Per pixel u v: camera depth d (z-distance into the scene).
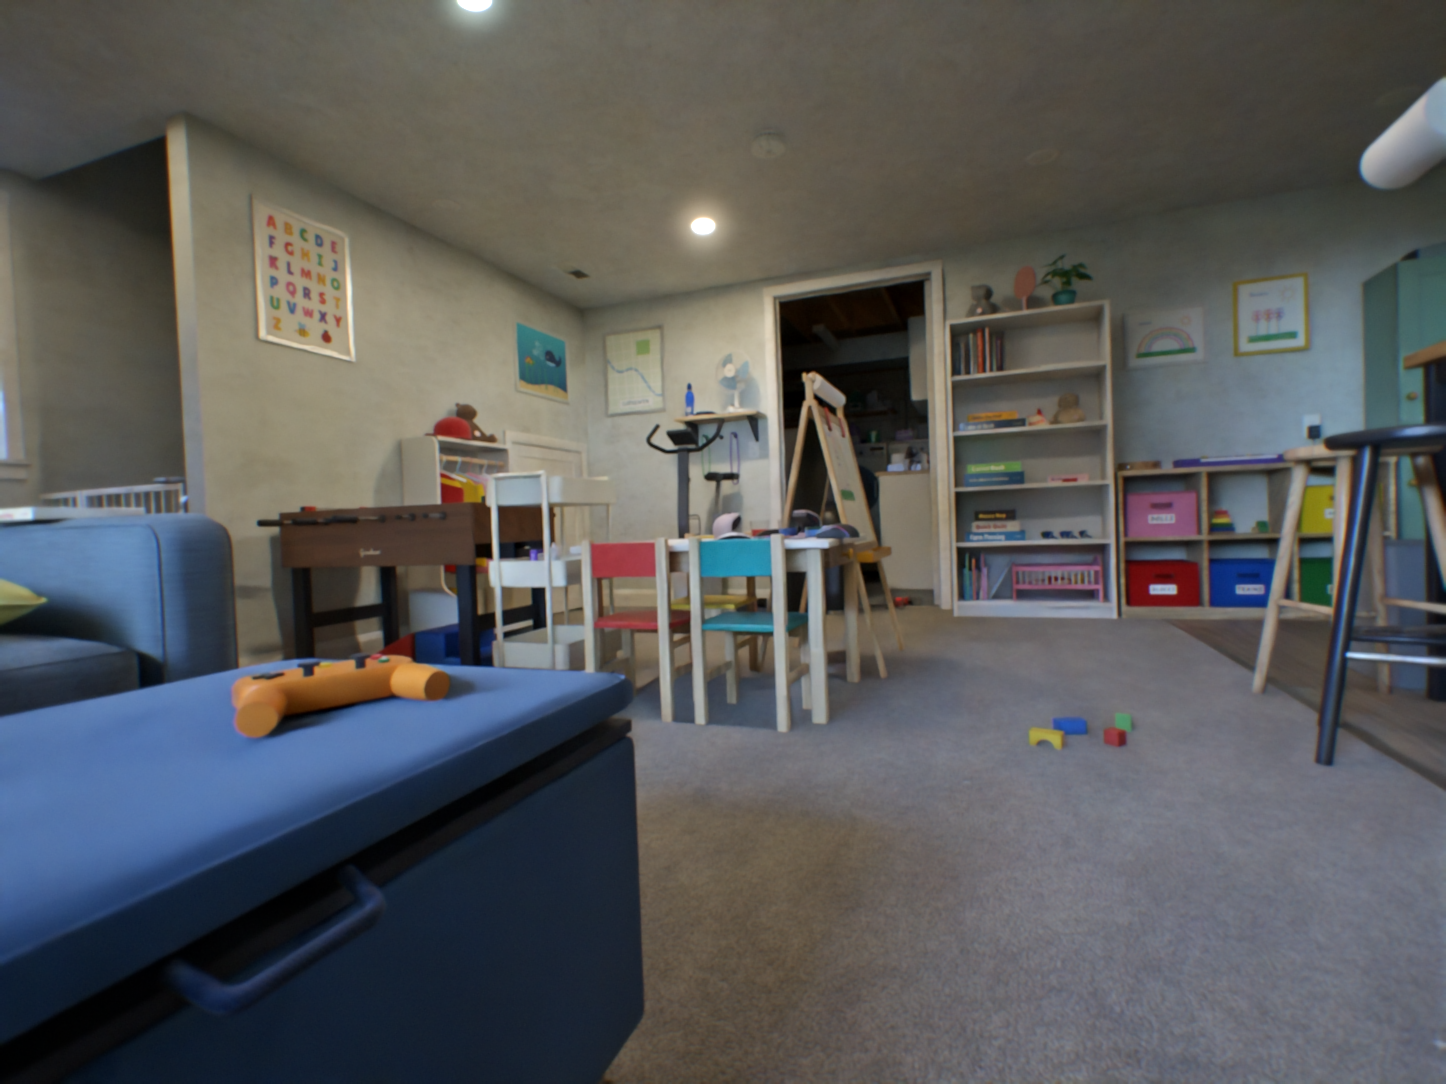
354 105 2.541
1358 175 3.388
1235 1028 0.753
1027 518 3.983
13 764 0.498
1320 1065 0.700
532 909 0.552
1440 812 1.250
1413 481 3.114
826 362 6.534
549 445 4.557
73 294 3.090
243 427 2.704
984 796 1.391
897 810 1.340
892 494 5.387
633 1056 0.744
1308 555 3.536
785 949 0.919
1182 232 3.701
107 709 0.614
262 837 0.361
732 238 3.850
